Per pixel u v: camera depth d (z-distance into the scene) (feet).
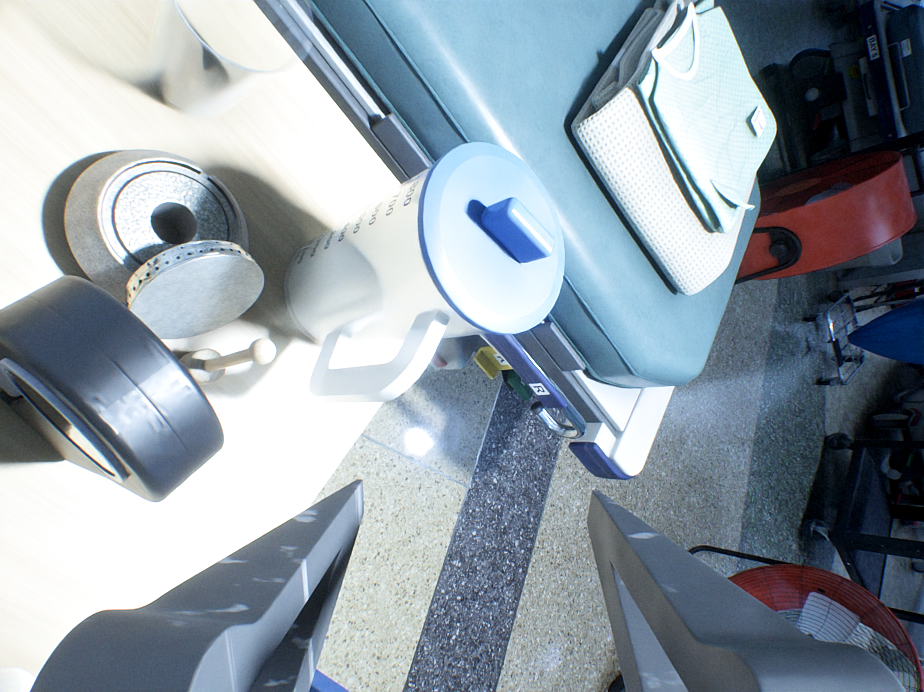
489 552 5.202
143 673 0.241
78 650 0.247
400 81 2.283
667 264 2.841
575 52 2.696
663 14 2.990
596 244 2.643
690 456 7.612
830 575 6.137
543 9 2.574
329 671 4.120
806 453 10.168
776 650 0.267
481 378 5.360
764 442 9.111
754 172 3.051
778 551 9.033
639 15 3.122
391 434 4.667
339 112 1.445
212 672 0.254
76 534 1.008
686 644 0.310
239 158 1.267
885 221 6.404
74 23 1.090
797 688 0.246
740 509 8.364
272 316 1.278
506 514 5.384
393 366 0.942
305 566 0.358
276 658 0.372
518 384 4.290
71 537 1.003
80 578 1.005
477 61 2.261
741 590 0.345
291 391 1.288
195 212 1.084
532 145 2.425
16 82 1.023
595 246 2.637
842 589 6.142
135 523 1.066
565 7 2.684
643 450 3.441
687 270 2.841
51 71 1.058
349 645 4.240
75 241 0.996
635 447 3.391
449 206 0.896
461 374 5.209
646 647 0.385
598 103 2.574
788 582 6.570
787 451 9.649
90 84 1.095
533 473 5.672
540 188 1.046
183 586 0.322
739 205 2.628
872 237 6.412
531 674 5.378
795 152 10.675
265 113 1.317
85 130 1.081
